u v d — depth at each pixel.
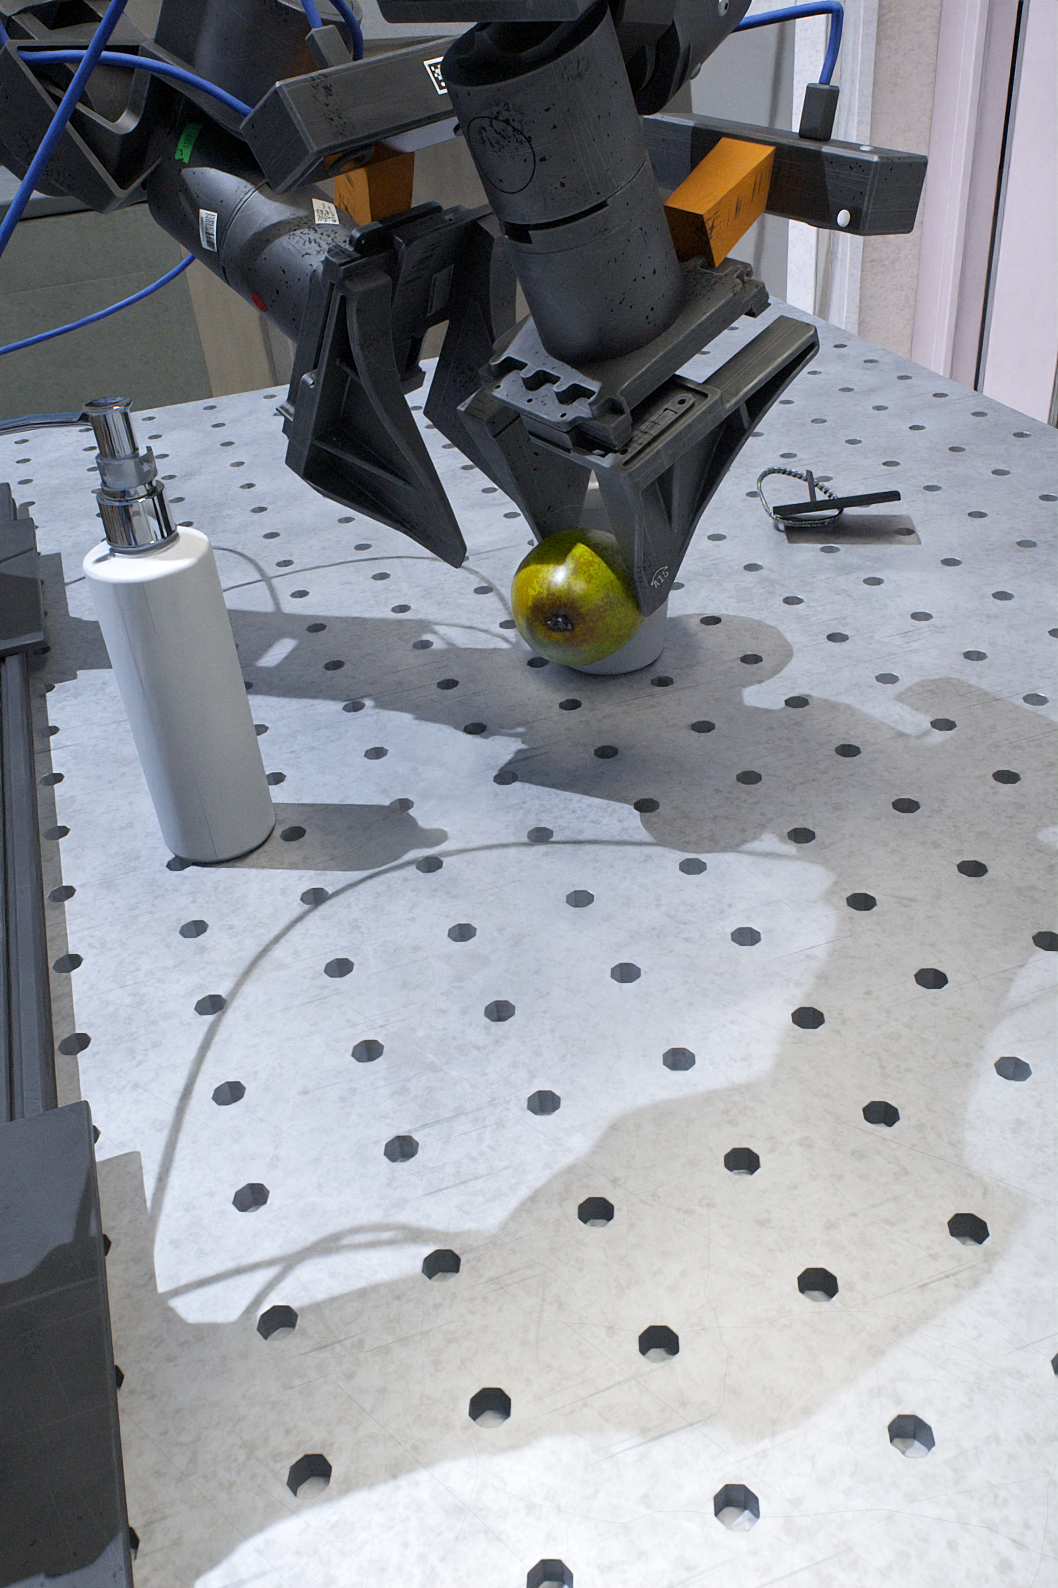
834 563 0.814
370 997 0.529
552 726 0.685
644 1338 0.402
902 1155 0.445
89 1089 0.500
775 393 0.503
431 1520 0.359
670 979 0.524
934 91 1.637
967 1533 0.346
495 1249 0.428
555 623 0.534
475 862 0.596
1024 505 0.860
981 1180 0.435
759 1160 0.451
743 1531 0.351
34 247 1.597
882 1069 0.477
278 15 0.509
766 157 0.497
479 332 0.573
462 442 0.613
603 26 0.416
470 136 0.438
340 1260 0.429
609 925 0.553
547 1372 0.392
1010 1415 0.370
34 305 1.625
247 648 0.784
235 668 0.575
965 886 0.556
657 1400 0.382
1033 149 1.596
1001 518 0.847
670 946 0.540
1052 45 1.532
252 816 0.606
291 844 0.619
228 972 0.548
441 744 0.680
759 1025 0.499
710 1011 0.508
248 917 0.577
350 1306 0.415
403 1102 0.482
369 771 0.664
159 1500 0.370
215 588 0.553
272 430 1.099
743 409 0.502
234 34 0.518
